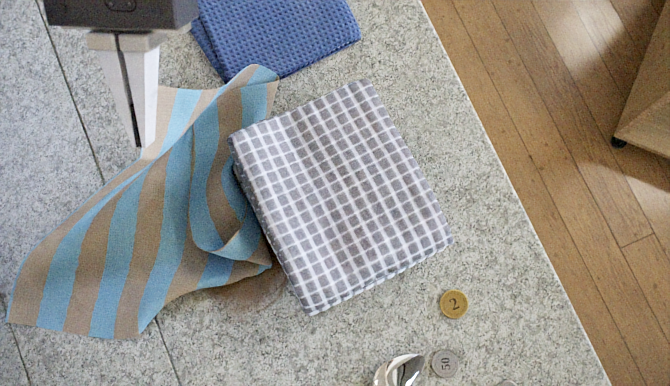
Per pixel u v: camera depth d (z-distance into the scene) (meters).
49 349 0.666
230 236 0.658
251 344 0.665
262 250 0.655
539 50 1.681
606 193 1.609
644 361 1.532
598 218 1.597
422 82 0.717
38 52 0.727
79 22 0.486
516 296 0.673
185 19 0.483
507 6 1.704
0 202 0.695
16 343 0.669
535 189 1.612
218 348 0.665
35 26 0.733
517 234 0.685
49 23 0.491
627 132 1.506
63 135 0.709
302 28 0.721
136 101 0.514
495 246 0.682
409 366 0.654
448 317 0.669
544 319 0.668
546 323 0.667
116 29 0.496
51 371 0.662
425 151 0.702
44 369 0.662
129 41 0.488
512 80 1.666
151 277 0.666
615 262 1.577
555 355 0.661
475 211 0.690
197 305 0.673
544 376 0.657
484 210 0.690
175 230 0.686
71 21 0.487
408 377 0.653
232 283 0.677
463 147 0.703
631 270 1.573
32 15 0.735
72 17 0.485
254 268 0.673
